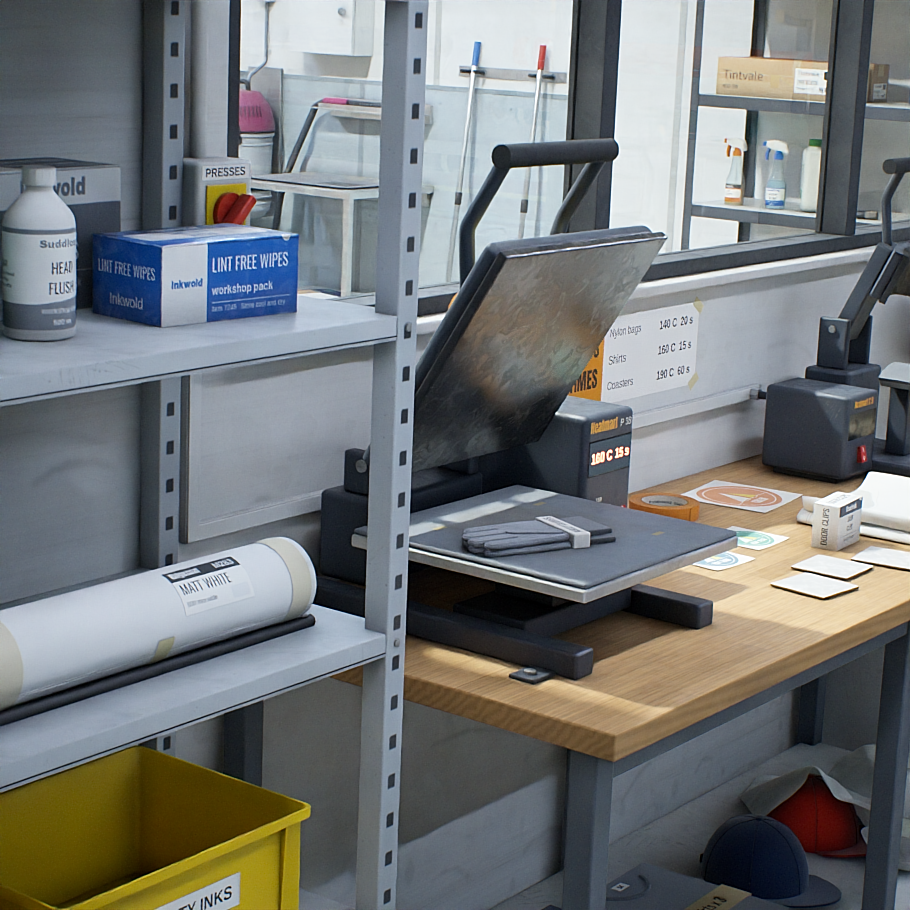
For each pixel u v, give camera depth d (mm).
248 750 2854
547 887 3554
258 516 2854
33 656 2113
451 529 2816
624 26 8242
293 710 3013
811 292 4080
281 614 2420
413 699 2631
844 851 3740
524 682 2621
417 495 2931
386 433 2414
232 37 2715
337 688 3087
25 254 2096
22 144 2439
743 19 7918
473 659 2703
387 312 2386
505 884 3546
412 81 2328
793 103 7337
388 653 2468
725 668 2709
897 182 3842
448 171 8877
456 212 8736
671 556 2738
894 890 3277
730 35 7962
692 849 3739
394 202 2356
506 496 3014
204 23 2606
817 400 3763
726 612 2958
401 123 2333
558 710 2523
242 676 2292
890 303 4371
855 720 4346
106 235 2280
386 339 2370
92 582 2624
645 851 3722
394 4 2314
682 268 3714
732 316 3846
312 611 2541
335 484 3004
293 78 9324
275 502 2893
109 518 2653
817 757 4223
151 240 2250
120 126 2557
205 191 2601
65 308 2123
